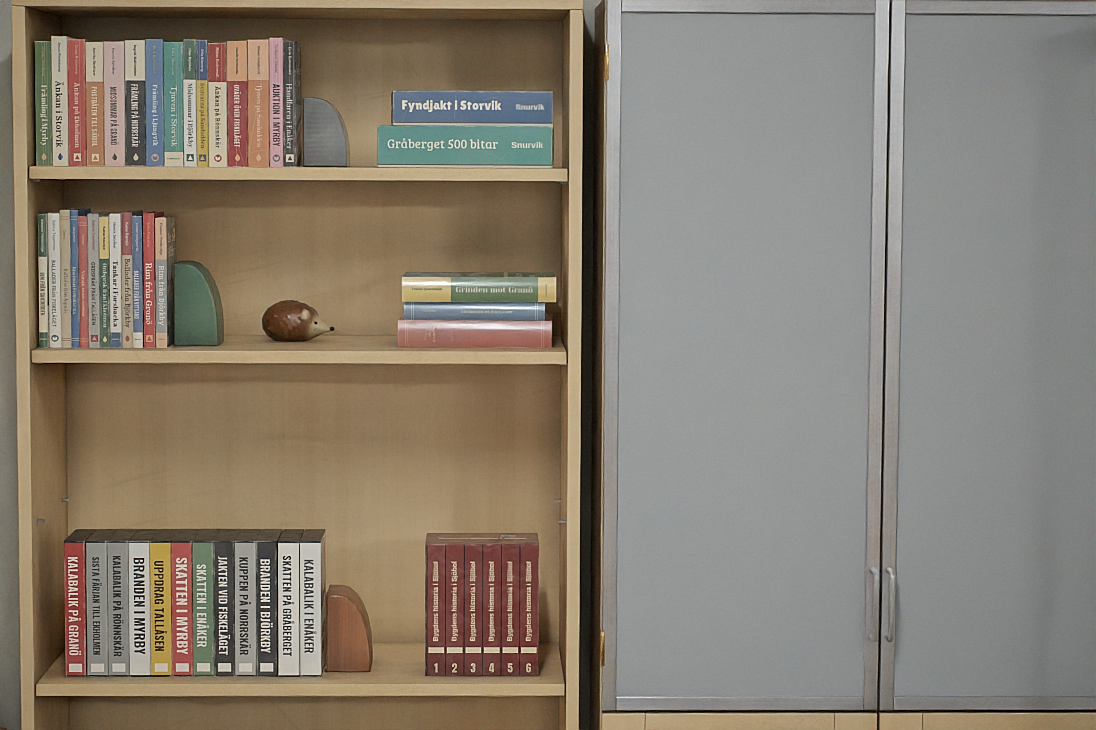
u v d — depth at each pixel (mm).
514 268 3873
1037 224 3562
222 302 3866
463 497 3903
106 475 3886
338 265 3866
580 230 3559
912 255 3562
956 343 3574
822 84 3537
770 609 3602
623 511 3584
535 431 3896
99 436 3880
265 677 3653
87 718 3918
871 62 3536
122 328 3613
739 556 3594
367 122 3848
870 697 3610
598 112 3712
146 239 3595
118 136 3573
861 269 3562
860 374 3575
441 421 3891
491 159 3588
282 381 3880
